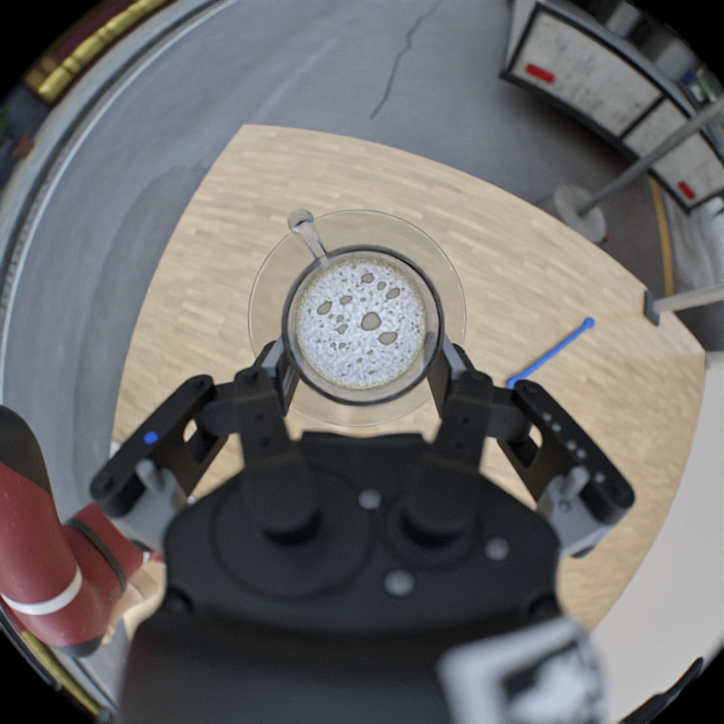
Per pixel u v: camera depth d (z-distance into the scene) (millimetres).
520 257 423
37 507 107
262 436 62
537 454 77
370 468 63
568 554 50
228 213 425
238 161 428
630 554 408
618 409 418
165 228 1252
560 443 67
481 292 422
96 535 230
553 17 372
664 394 418
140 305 1241
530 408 82
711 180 537
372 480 60
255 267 422
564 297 422
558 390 418
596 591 406
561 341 420
